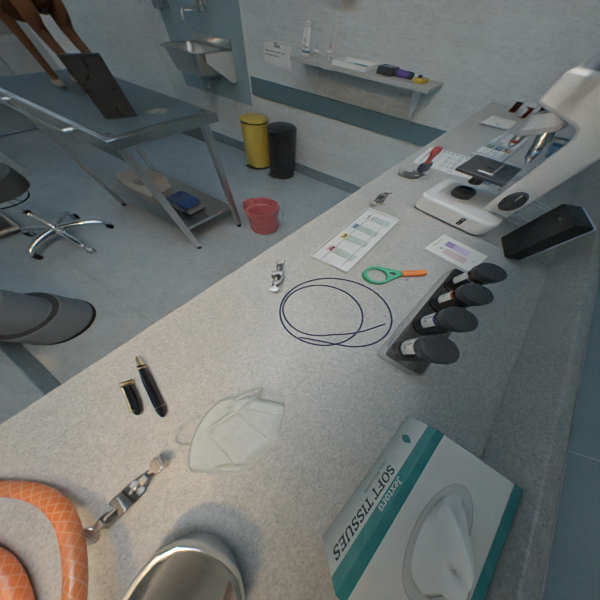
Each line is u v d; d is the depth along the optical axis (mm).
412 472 213
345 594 169
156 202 1473
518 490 211
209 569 206
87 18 1537
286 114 1736
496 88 1039
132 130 782
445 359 250
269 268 414
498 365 336
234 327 345
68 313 1072
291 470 252
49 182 1856
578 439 224
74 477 238
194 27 1564
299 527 227
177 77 2021
